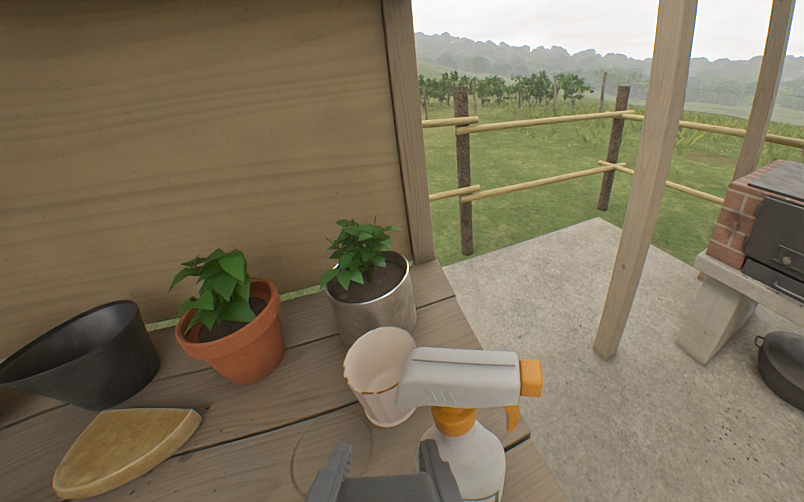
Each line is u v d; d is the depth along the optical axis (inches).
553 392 40.12
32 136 10.78
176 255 15.66
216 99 14.34
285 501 8.24
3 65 9.76
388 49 16.99
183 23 12.54
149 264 15.04
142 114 12.88
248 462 9.35
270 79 15.24
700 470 27.07
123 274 14.45
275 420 11.18
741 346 42.55
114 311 12.58
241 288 11.83
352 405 12.13
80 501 7.82
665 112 29.14
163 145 13.78
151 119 13.15
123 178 13.24
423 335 16.14
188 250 15.91
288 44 15.07
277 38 14.73
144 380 11.73
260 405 11.79
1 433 9.73
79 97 11.27
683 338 43.95
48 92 10.62
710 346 39.35
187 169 14.69
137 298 15.18
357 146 18.62
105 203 13.10
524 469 9.47
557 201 108.88
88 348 11.50
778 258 28.69
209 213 15.90
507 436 10.73
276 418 11.28
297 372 13.69
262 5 13.89
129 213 13.83
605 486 27.58
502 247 80.20
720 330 37.73
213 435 10.15
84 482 7.63
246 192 16.51
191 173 14.84
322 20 15.40
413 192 20.85
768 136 48.43
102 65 11.38
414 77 18.19
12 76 9.95
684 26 25.70
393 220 21.52
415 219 21.66
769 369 34.15
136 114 12.75
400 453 10.19
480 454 6.95
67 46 10.48
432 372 5.86
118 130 12.53
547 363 45.05
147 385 11.89
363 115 18.15
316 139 17.37
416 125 19.31
